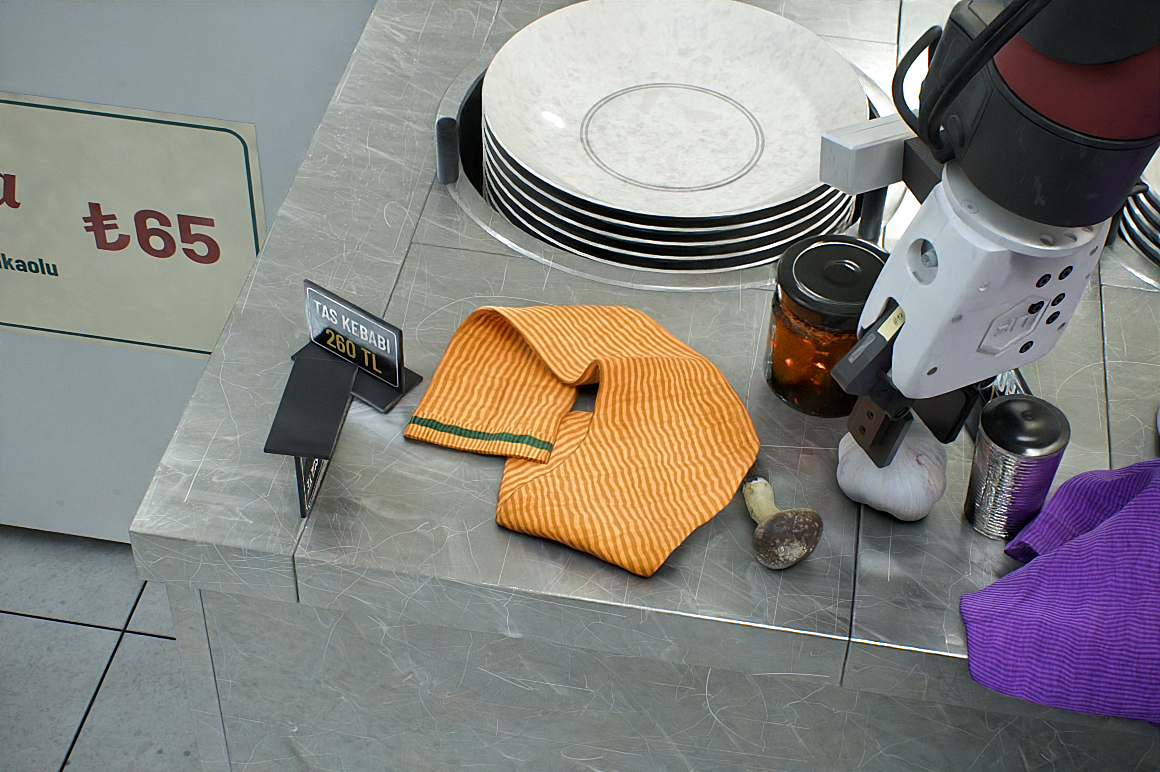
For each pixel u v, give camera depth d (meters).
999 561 0.943
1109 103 0.726
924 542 0.950
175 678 1.980
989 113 0.766
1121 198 0.781
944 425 0.940
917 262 0.830
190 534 0.938
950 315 0.816
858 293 0.964
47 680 1.973
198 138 1.641
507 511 0.939
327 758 1.105
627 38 1.261
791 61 1.239
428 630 1.003
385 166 1.168
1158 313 1.088
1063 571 0.912
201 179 1.673
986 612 0.905
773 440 1.001
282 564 0.936
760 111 1.223
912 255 0.828
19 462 1.994
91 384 1.889
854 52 1.281
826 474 0.984
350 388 0.949
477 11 1.303
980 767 1.003
